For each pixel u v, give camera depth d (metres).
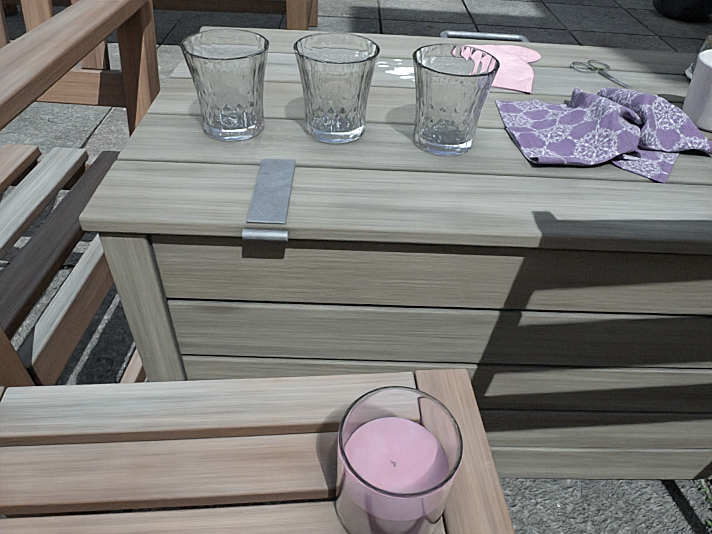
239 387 0.475
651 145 0.619
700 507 0.866
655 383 0.668
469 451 0.439
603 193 0.555
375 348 0.621
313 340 0.611
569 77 0.786
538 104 0.697
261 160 0.569
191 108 0.652
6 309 0.572
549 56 0.847
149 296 0.556
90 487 0.401
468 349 0.623
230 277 0.547
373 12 2.727
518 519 0.841
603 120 0.595
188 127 0.616
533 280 0.551
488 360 0.636
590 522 0.842
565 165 0.594
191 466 0.418
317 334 0.605
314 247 0.522
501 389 0.674
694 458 0.792
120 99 0.769
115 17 0.619
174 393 0.467
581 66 0.823
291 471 0.419
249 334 0.604
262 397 0.469
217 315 0.584
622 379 0.662
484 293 0.563
